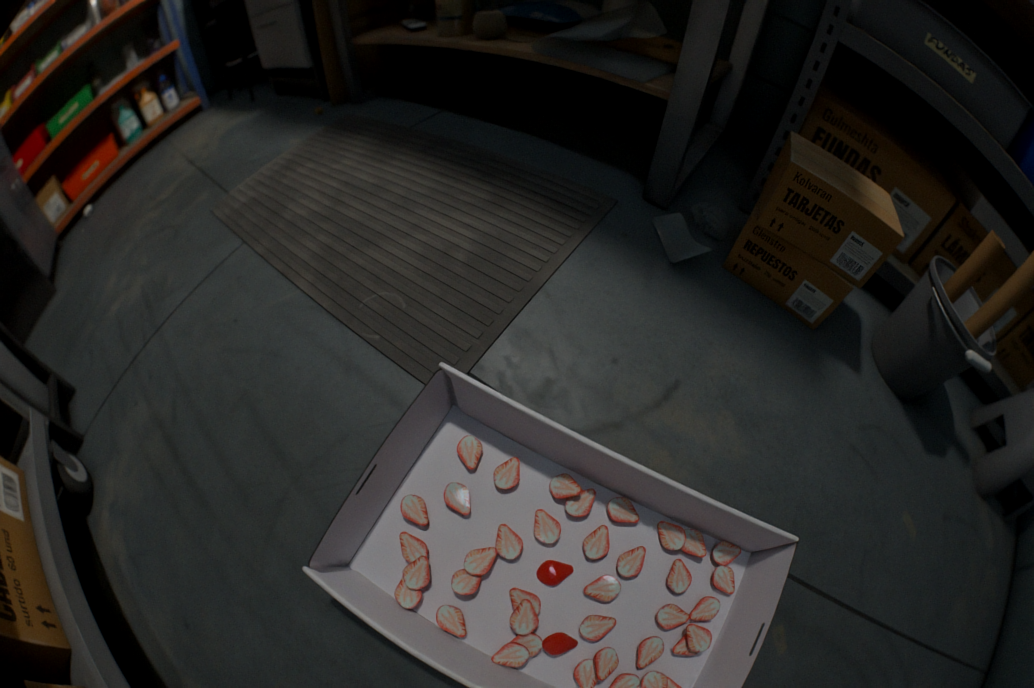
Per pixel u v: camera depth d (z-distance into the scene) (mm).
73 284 551
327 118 858
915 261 500
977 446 419
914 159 381
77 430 355
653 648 305
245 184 695
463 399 415
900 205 453
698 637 302
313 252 569
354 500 326
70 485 250
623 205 654
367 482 337
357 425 429
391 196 644
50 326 469
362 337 488
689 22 360
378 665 291
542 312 523
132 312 501
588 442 351
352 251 569
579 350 495
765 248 506
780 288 533
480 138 763
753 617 288
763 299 561
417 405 374
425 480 400
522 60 1077
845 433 443
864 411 462
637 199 667
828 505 390
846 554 353
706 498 325
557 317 520
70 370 414
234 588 307
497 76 992
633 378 478
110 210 738
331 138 781
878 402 471
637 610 336
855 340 532
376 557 352
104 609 215
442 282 539
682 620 321
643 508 394
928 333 376
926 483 393
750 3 522
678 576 347
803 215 417
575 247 586
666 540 368
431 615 326
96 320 487
